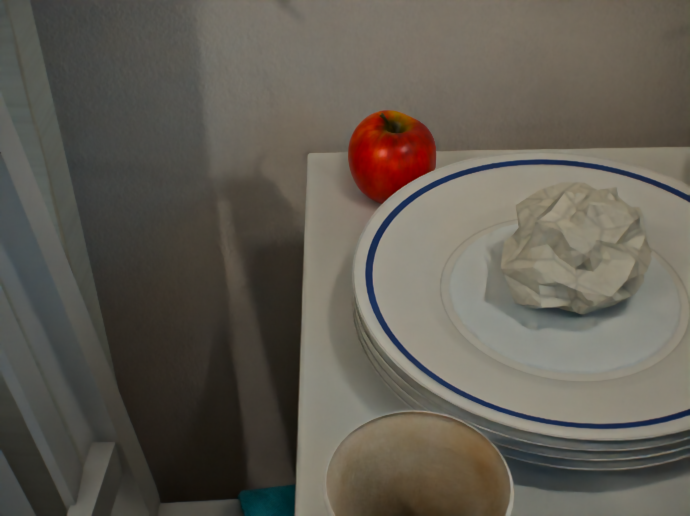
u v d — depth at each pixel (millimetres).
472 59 859
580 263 589
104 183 937
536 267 592
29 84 712
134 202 951
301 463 582
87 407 782
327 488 455
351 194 776
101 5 825
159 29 839
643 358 597
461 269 658
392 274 643
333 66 862
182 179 935
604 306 623
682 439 543
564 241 591
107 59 856
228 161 923
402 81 872
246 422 1149
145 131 901
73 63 858
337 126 900
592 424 543
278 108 888
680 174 790
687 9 832
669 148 817
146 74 865
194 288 1020
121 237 977
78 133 902
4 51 690
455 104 887
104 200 949
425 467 500
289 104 885
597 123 901
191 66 861
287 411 1138
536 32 844
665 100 887
